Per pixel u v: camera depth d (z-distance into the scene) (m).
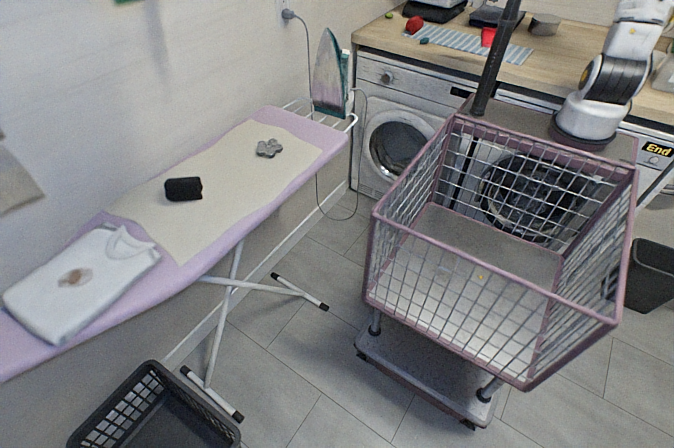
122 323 1.140
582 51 1.367
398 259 1.197
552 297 0.669
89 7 0.711
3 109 0.668
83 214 0.881
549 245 1.371
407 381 1.305
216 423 1.220
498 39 0.989
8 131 0.688
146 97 0.886
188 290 1.344
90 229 0.815
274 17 1.122
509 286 1.123
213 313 1.528
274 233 1.696
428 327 0.997
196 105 1.019
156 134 0.953
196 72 0.973
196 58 0.955
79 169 0.827
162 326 1.308
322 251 1.872
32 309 0.664
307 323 1.598
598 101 0.956
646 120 1.167
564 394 1.392
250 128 1.089
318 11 1.282
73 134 0.785
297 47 1.270
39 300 0.677
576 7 1.559
